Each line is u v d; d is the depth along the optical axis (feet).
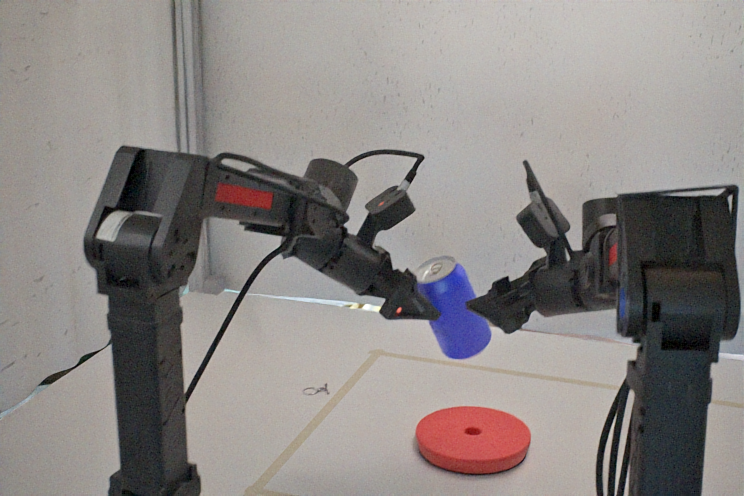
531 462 4.701
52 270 5.386
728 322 2.798
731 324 2.800
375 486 4.508
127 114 5.879
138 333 3.264
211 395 5.296
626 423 5.043
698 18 5.331
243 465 4.664
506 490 4.483
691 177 5.561
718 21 5.313
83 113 5.440
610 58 5.557
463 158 5.961
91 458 4.709
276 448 4.806
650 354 2.813
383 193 4.318
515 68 5.723
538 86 5.695
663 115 5.507
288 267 6.503
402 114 5.992
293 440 4.873
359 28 5.960
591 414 5.127
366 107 6.079
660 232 2.955
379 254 4.277
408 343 5.906
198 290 6.601
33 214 5.227
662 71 5.448
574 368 5.612
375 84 6.014
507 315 3.952
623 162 5.673
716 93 5.414
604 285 3.572
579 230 5.862
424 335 6.011
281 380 5.460
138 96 5.958
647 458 2.885
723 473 4.615
